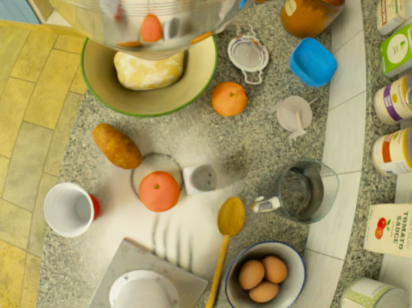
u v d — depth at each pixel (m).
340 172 0.459
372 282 0.310
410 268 0.291
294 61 0.518
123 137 0.442
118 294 0.389
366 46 0.431
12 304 1.098
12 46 1.354
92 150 0.474
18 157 1.260
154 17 0.063
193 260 0.466
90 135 0.478
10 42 1.356
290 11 0.527
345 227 0.395
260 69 0.538
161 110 0.432
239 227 0.478
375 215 0.345
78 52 1.415
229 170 0.506
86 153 0.471
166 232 0.469
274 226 0.500
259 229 0.495
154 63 0.455
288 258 0.455
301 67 0.565
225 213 0.485
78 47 1.420
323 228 0.460
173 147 0.498
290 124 0.487
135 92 0.493
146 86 0.471
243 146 0.518
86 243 0.442
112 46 0.095
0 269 1.124
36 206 1.235
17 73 1.334
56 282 0.416
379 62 0.421
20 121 1.294
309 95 0.562
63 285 0.418
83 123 0.479
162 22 0.068
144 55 0.124
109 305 0.414
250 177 0.510
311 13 0.484
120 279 0.419
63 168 0.459
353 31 0.499
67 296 0.415
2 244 1.154
